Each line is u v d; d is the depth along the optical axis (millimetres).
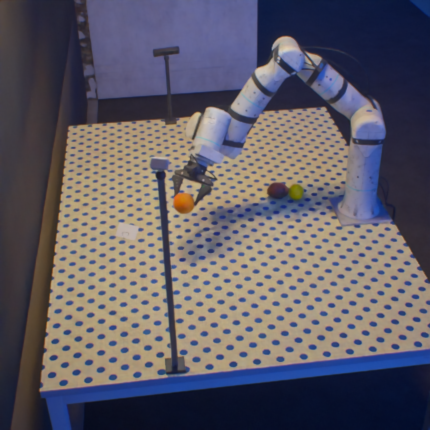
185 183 3024
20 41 2670
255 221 2773
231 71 5687
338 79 2566
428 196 4392
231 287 2439
